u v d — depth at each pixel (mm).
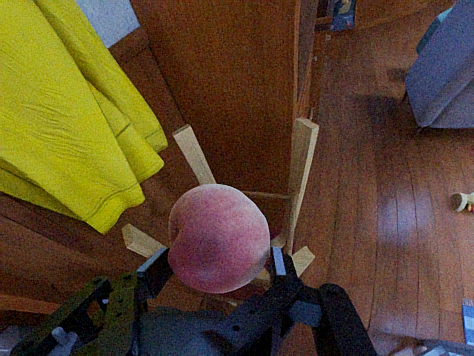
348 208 1121
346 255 1013
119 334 55
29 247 264
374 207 1078
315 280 1005
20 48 142
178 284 770
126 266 491
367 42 1994
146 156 336
